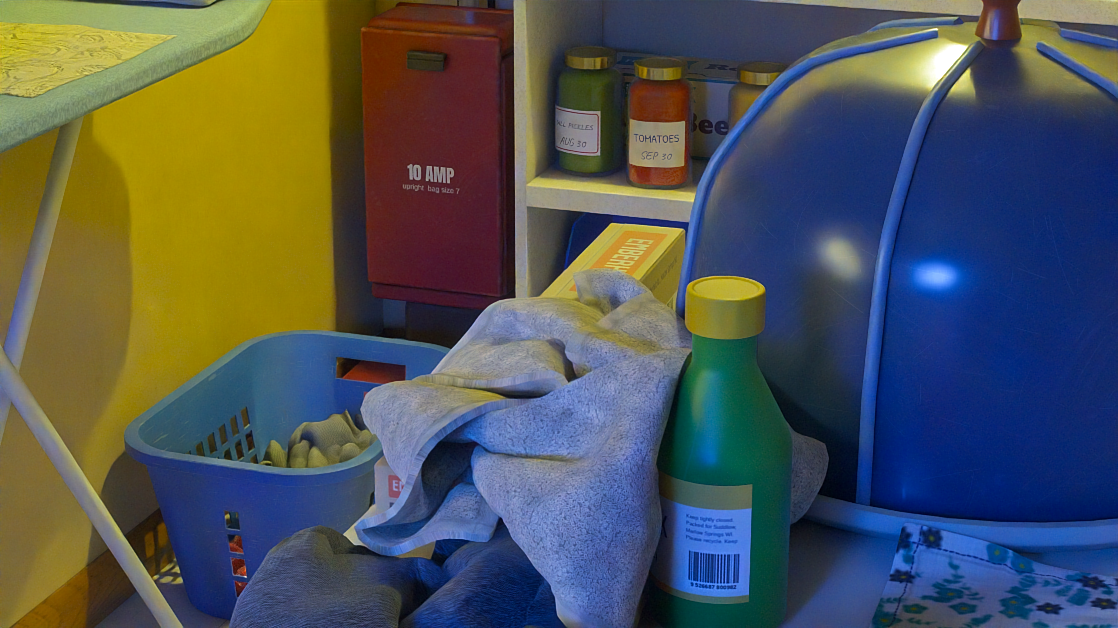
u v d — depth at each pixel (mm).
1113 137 1027
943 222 1014
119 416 2973
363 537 958
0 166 2639
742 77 3142
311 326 3521
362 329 3715
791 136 1078
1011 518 1032
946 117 1035
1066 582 1010
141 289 2992
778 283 1059
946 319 1014
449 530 936
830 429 1050
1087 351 1011
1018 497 1029
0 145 2009
